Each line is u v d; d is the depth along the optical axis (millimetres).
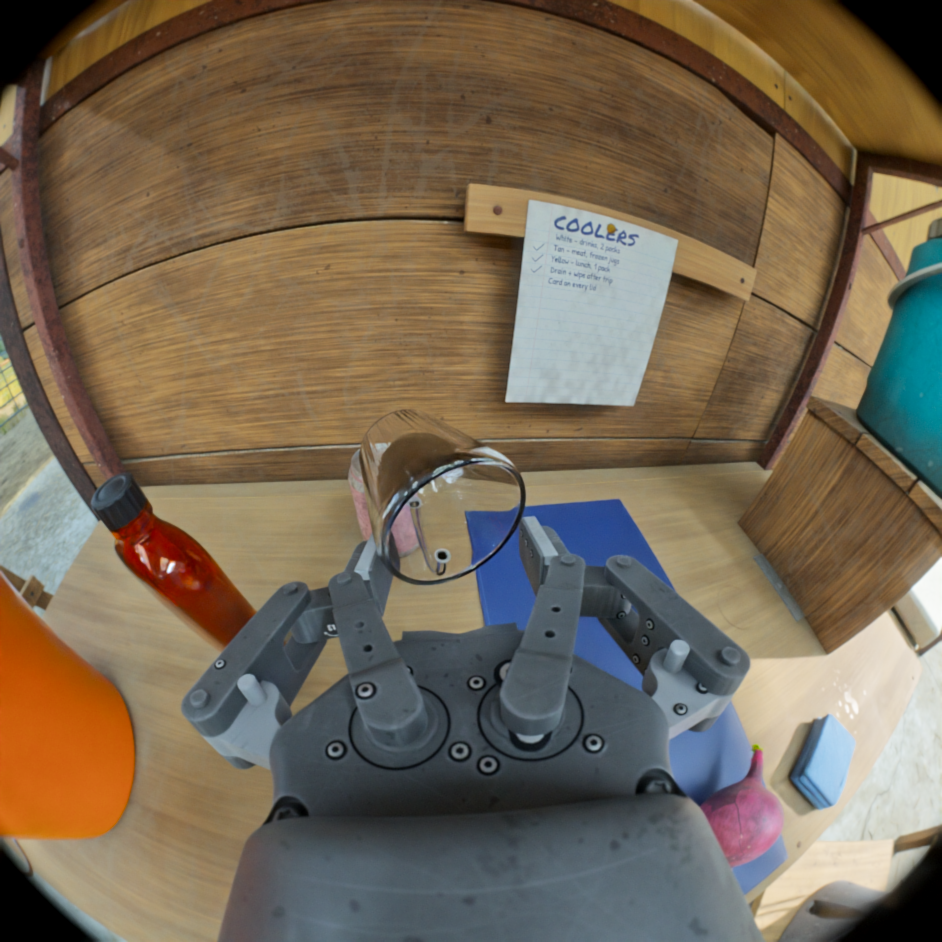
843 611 204
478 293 325
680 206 263
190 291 255
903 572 131
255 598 284
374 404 394
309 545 349
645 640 75
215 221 217
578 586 89
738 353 401
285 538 353
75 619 190
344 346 341
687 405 459
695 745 178
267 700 58
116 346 259
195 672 205
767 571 328
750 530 381
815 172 180
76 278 179
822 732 130
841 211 209
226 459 407
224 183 194
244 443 396
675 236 264
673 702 51
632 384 386
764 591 306
